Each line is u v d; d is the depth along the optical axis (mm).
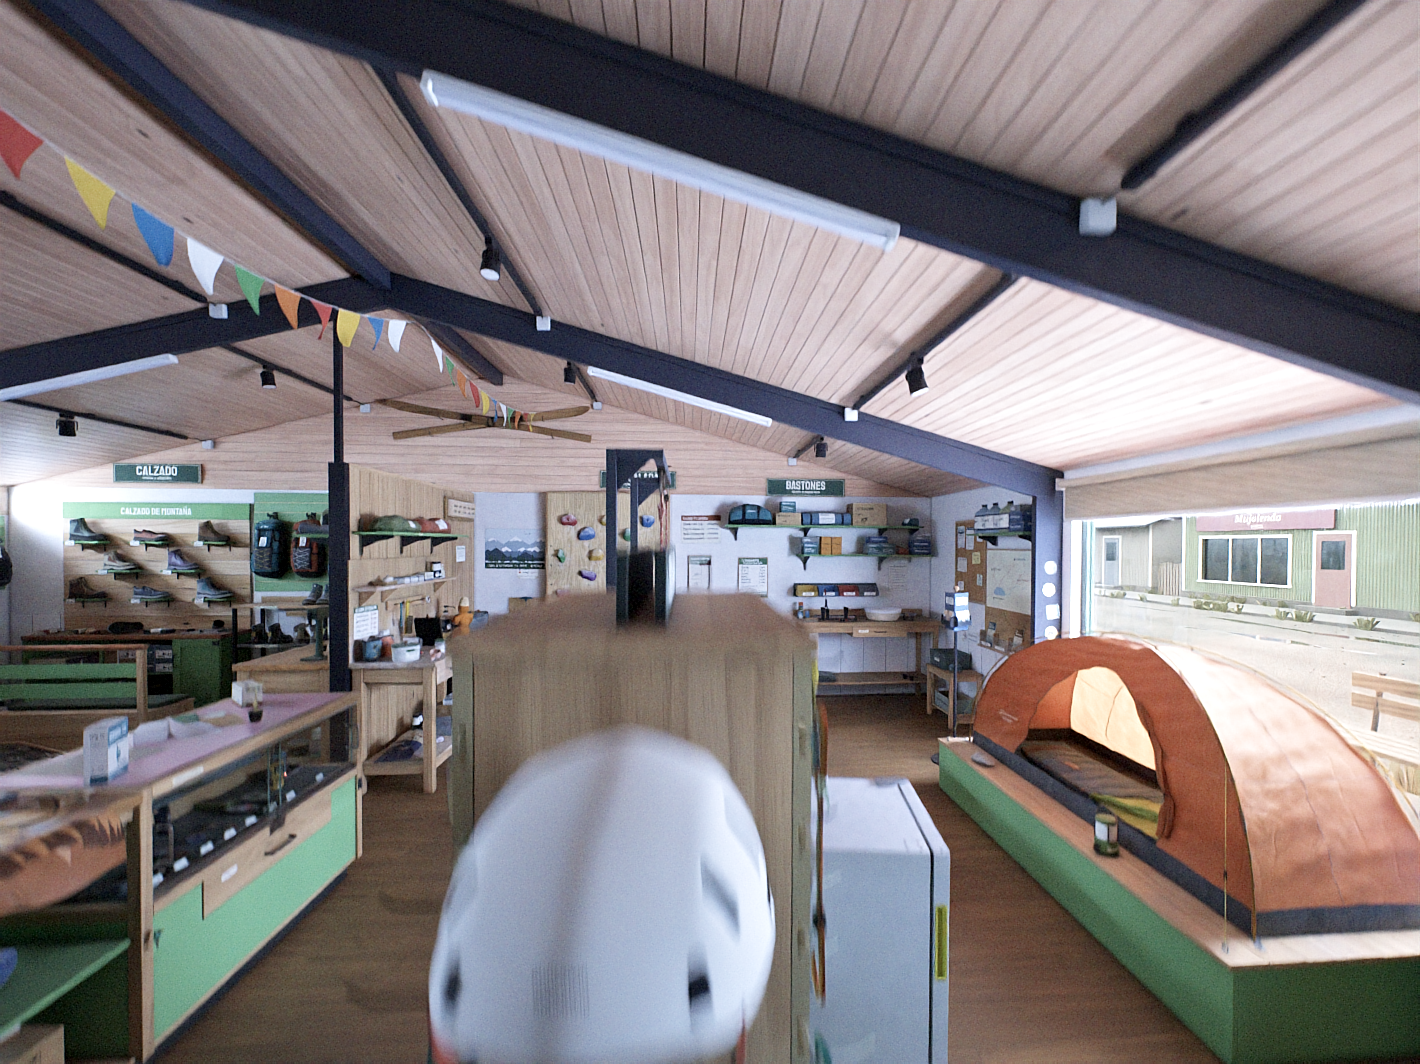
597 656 557
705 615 727
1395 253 1518
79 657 5564
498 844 346
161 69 2145
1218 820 2189
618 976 293
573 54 1500
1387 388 1729
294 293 2859
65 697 4158
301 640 5652
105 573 5652
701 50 1470
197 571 5758
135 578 5803
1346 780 2172
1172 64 1198
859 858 1566
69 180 2558
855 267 2271
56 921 1754
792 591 6380
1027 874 2974
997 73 1320
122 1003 1778
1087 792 3038
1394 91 1139
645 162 1534
